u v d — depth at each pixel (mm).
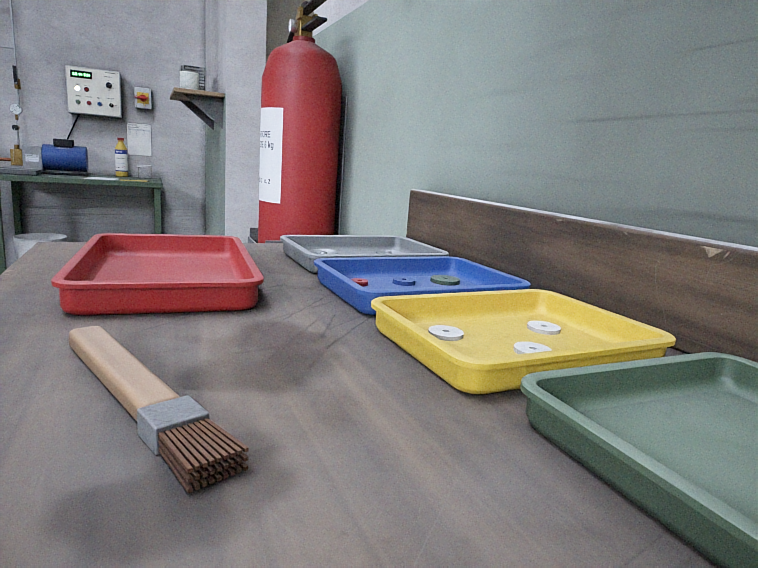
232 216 2841
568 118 501
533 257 507
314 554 156
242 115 2741
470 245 606
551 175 524
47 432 209
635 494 187
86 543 153
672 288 373
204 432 199
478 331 367
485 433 234
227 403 243
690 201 390
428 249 612
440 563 156
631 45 435
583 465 215
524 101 559
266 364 291
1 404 227
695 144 386
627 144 440
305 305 411
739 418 261
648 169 422
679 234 386
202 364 285
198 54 3568
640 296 397
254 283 376
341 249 644
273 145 998
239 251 489
